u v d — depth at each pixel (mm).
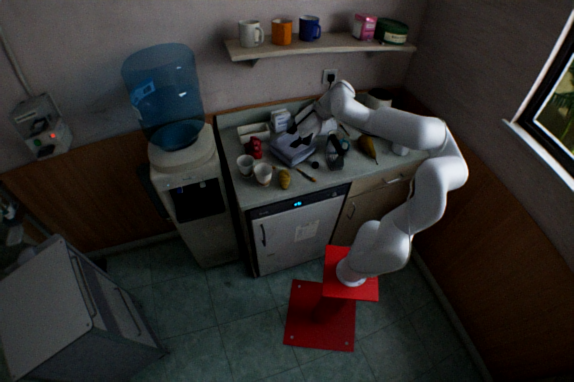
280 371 1332
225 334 1452
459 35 1038
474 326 1326
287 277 1733
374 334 1495
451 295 1508
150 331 1308
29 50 643
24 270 735
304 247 1538
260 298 1625
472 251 1295
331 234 1609
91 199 1285
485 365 1236
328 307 1209
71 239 1436
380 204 1506
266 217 1143
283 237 1341
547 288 851
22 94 735
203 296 1598
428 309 1600
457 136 1250
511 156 971
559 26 591
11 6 499
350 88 792
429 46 1240
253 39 897
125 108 1023
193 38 930
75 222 1349
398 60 1387
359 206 1416
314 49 953
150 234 1723
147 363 1166
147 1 747
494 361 1167
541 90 797
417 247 1786
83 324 664
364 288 928
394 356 1399
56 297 701
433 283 1672
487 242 1183
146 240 1754
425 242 1690
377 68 1385
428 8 1144
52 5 586
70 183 1146
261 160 1173
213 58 1030
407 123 563
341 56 1250
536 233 897
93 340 721
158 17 809
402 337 1478
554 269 816
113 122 1043
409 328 1517
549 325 832
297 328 1499
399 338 1475
